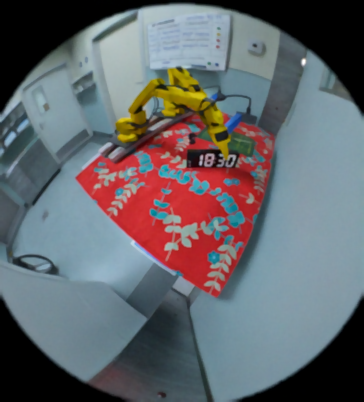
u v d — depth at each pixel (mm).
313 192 176
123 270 1023
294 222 219
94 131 2246
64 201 1390
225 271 244
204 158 354
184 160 404
